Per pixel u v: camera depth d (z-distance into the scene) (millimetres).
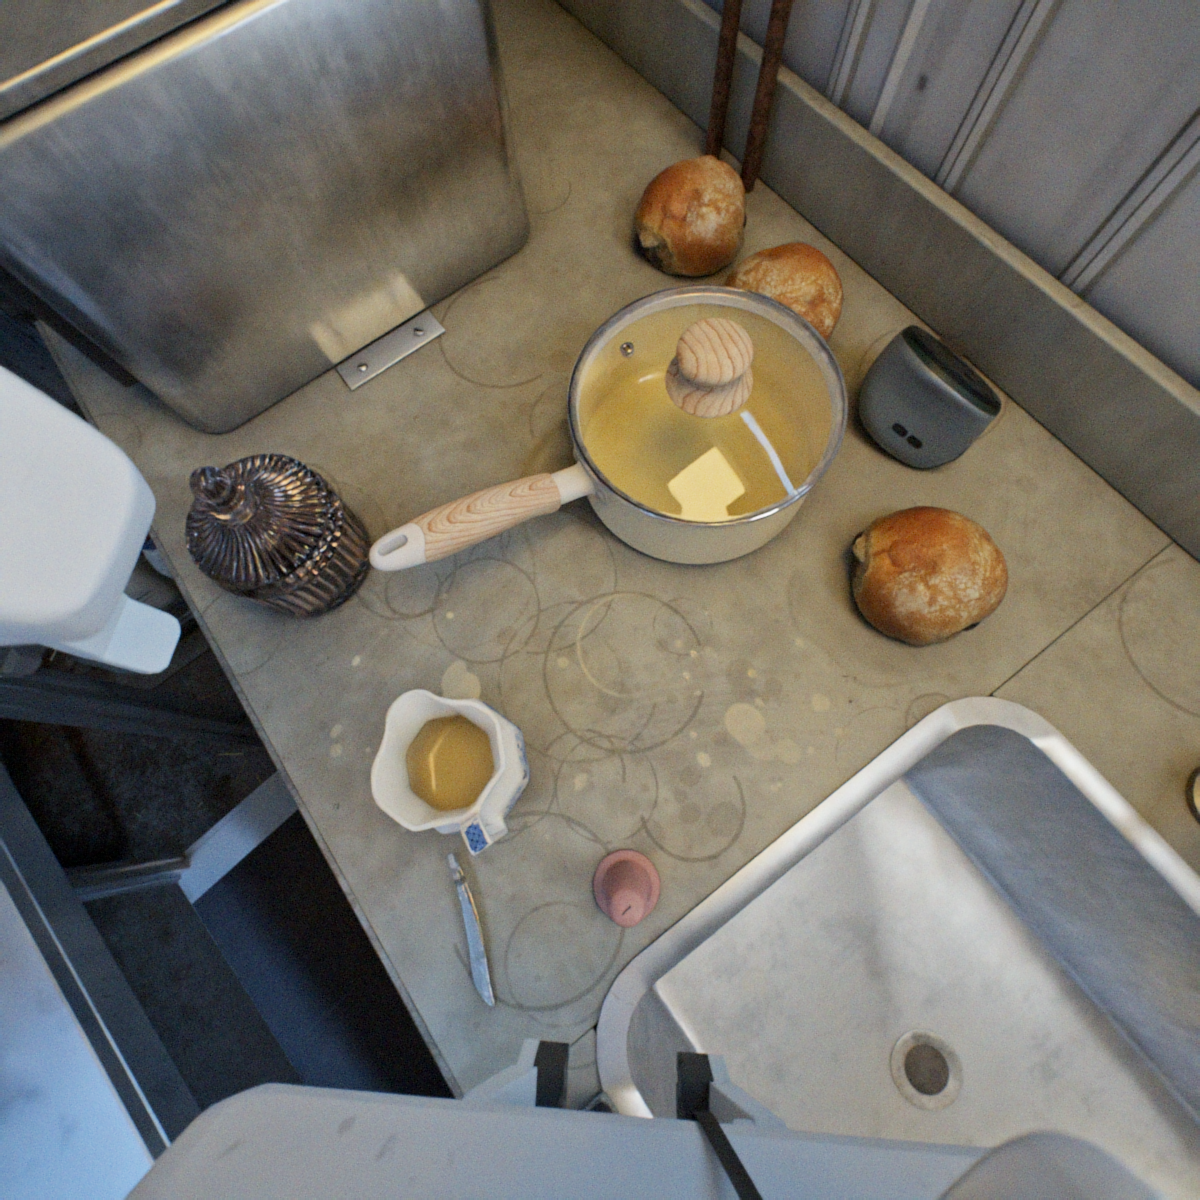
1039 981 549
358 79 381
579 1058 380
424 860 419
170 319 424
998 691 427
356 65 374
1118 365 409
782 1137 139
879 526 425
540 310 545
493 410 518
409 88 402
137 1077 401
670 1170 128
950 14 389
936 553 396
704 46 534
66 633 110
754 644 447
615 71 626
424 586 476
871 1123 527
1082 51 347
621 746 432
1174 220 358
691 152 588
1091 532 455
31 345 1037
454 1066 383
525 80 630
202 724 839
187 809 1331
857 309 525
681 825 415
